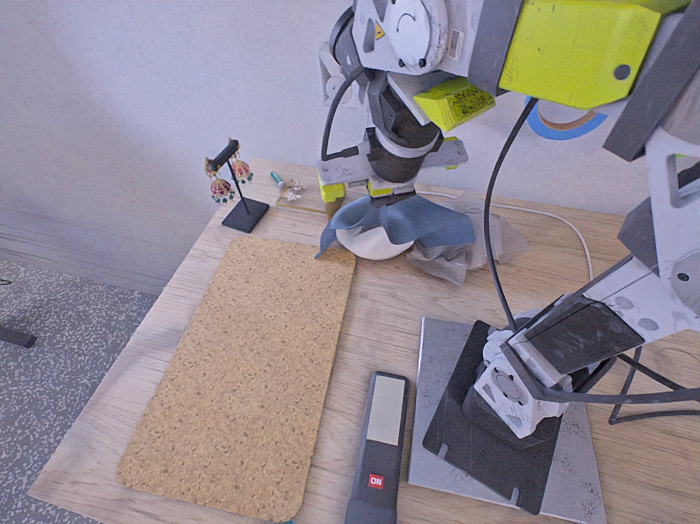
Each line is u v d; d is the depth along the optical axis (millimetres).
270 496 369
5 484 1145
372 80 264
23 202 1185
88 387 1328
